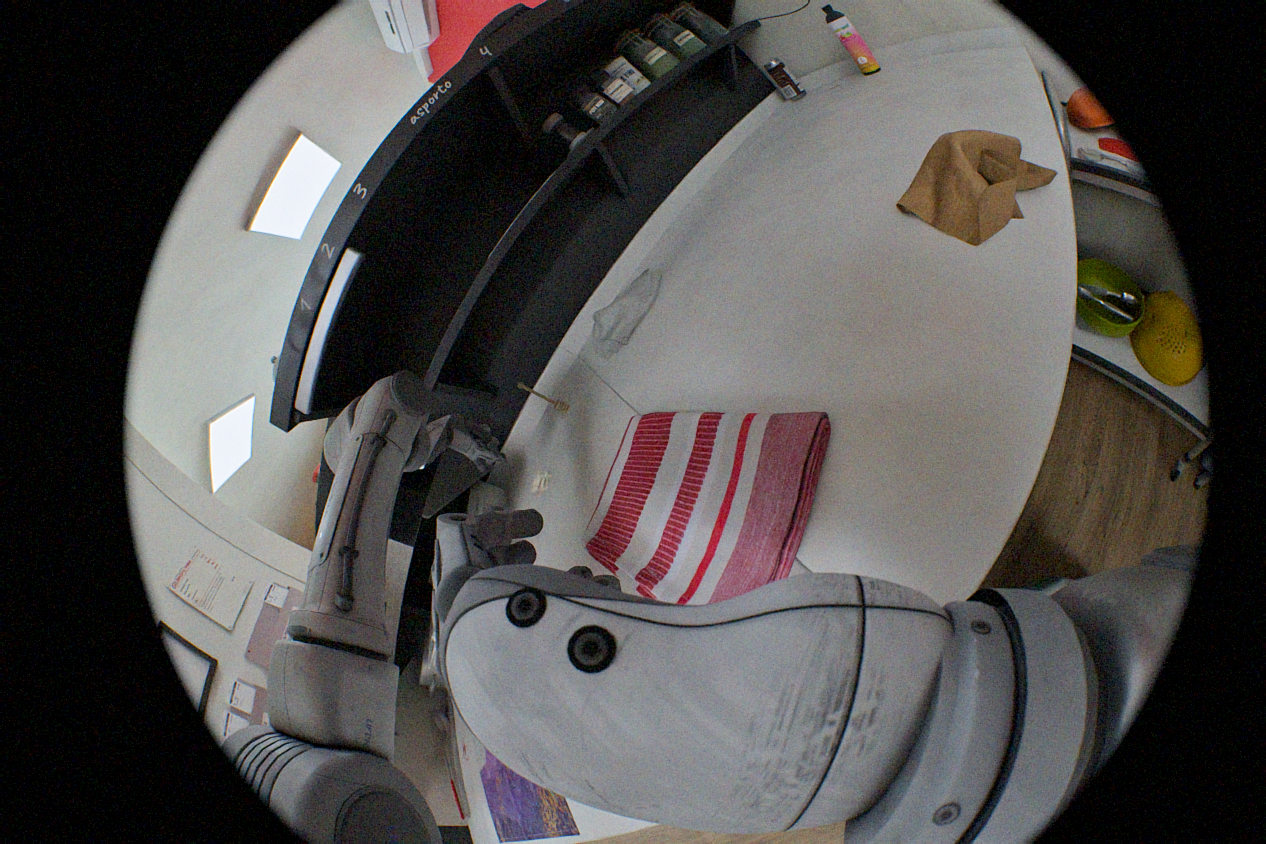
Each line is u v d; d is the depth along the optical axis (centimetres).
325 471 48.1
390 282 42.6
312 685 5.1
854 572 14.5
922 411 14.8
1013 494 9.3
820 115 38.7
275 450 146.4
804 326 24.3
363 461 16.2
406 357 53.2
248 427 95.9
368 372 49.4
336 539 11.8
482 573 5.7
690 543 23.0
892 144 22.3
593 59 38.4
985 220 11.1
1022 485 9.1
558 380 70.9
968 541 10.5
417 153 22.9
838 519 16.6
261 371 100.7
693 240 50.6
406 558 32.8
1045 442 8.5
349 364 41.1
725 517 21.7
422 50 48.9
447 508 71.0
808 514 18.0
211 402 51.4
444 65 68.7
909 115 20.9
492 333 61.1
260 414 112.0
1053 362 8.6
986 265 12.7
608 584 13.4
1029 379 9.8
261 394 107.8
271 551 45.9
